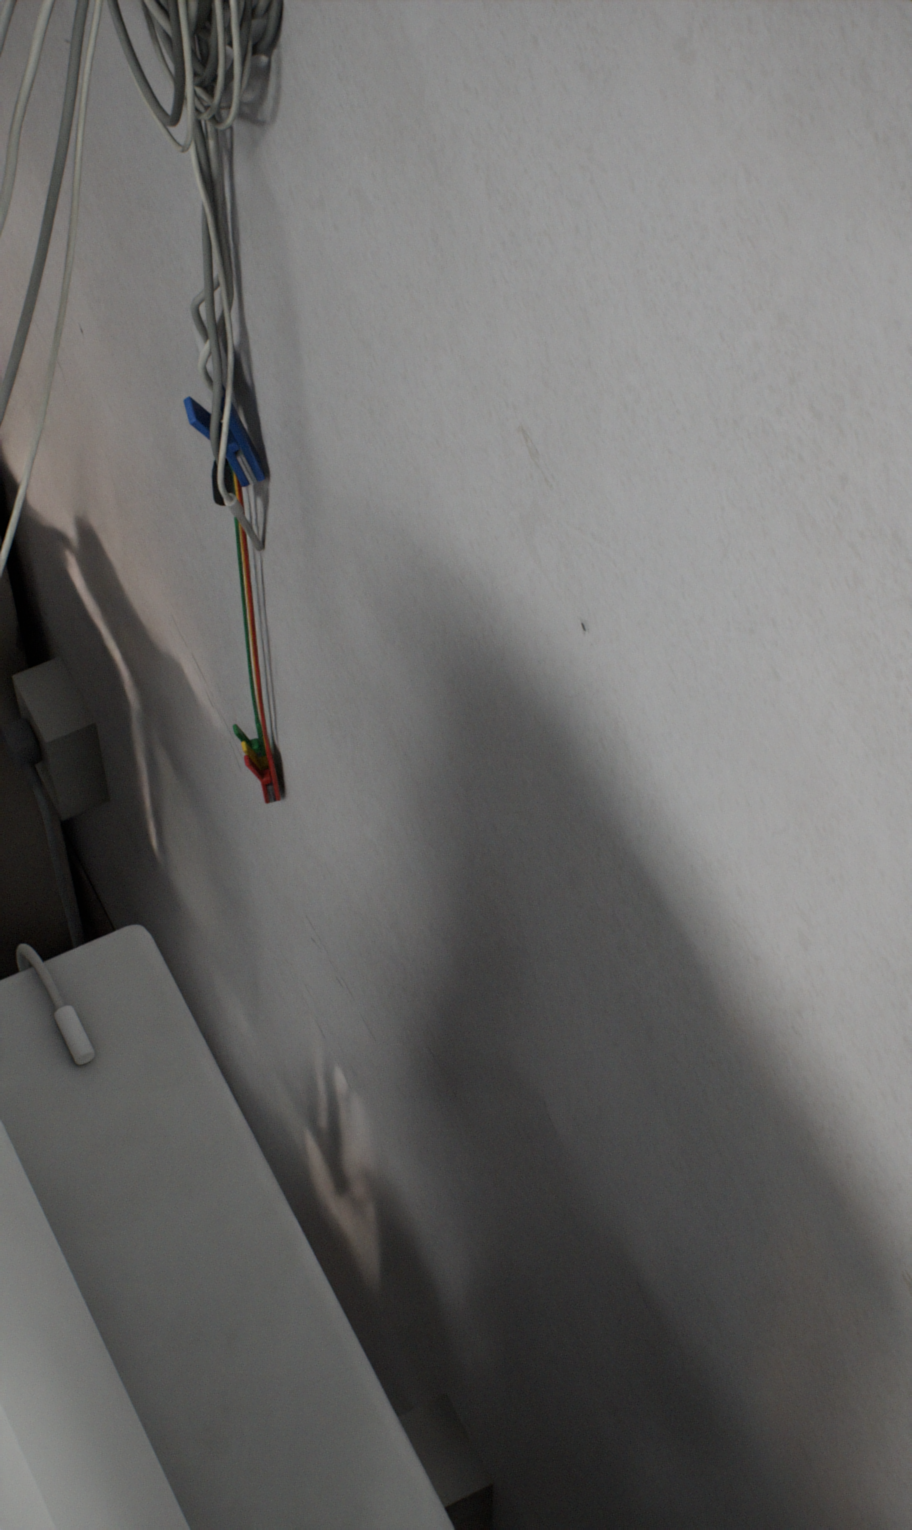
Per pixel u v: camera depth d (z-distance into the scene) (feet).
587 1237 4.838
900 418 2.575
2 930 8.895
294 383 4.446
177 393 5.224
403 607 4.366
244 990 7.114
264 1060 7.248
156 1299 3.457
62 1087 3.604
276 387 4.556
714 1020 3.745
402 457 4.062
